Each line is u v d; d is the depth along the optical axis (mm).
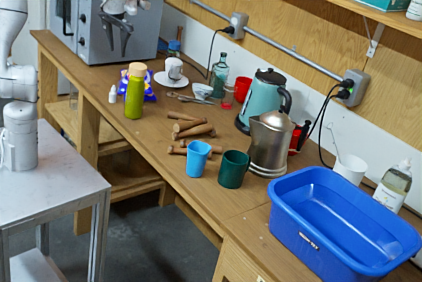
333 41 1559
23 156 1322
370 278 990
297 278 1080
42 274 1726
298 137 1503
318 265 1072
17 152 1309
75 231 2257
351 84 1456
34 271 1731
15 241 2157
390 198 1291
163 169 1448
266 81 1549
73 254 2157
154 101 1729
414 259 1220
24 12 1183
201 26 2090
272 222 1170
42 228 1849
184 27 2194
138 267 2164
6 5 1149
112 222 2392
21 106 1261
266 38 1776
